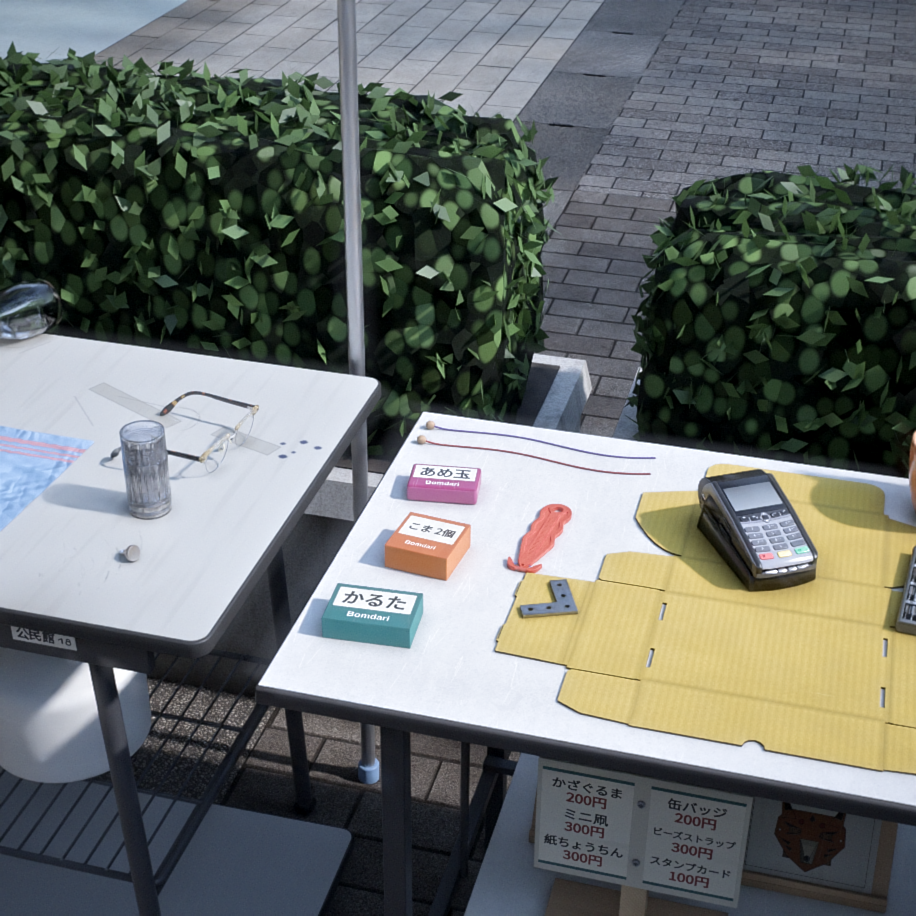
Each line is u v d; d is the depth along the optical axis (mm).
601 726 1491
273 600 2173
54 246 2337
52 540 1690
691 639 1607
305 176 2189
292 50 5996
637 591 1680
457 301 2202
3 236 2359
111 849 2196
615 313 3945
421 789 2422
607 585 1689
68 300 2339
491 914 1918
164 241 2278
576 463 1921
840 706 1515
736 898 1753
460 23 6362
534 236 2375
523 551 1742
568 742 1473
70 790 2300
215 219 2237
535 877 1973
